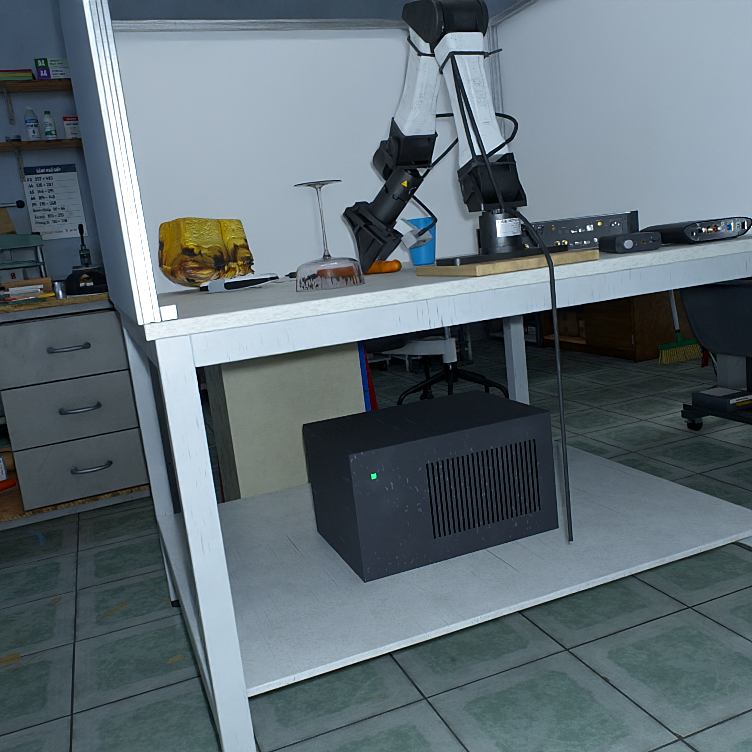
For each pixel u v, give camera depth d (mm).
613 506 1515
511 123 1968
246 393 1892
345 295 960
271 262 1837
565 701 1291
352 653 1084
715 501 1481
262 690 1032
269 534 1578
